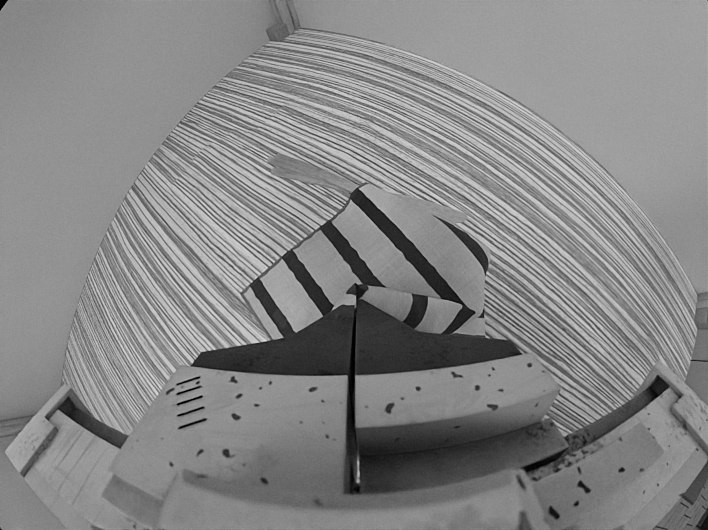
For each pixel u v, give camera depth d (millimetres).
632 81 97
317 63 276
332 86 262
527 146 224
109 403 214
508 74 211
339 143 243
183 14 160
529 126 229
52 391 208
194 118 282
